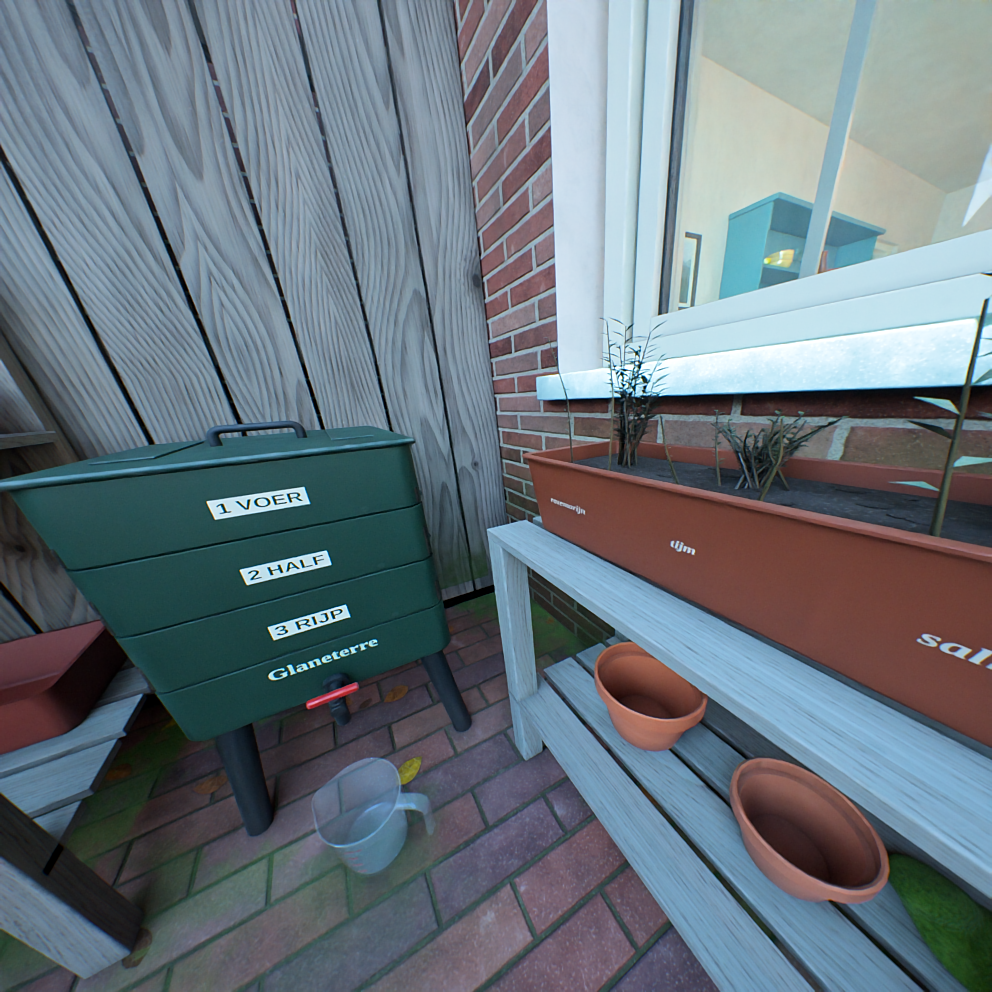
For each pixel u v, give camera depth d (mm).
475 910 474
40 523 346
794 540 208
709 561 266
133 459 419
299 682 524
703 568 273
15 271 556
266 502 428
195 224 630
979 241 326
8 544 648
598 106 604
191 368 688
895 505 245
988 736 168
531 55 574
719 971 310
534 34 558
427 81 716
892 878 346
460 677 871
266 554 447
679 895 357
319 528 467
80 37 518
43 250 562
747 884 362
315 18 619
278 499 433
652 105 536
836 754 173
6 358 558
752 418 437
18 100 510
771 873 353
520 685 581
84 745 535
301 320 744
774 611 237
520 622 533
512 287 793
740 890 360
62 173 547
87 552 366
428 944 447
